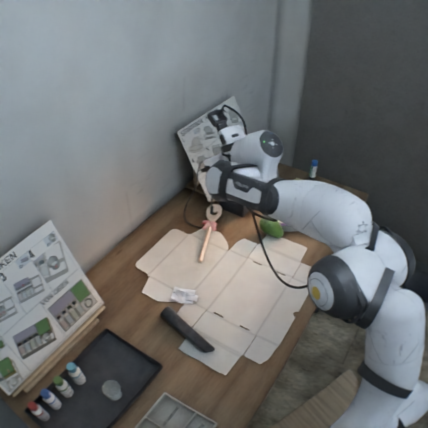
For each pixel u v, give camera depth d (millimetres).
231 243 1294
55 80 824
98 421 779
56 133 892
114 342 970
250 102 1840
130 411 814
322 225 627
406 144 1703
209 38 1322
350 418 564
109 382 842
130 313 1055
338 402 940
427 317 1964
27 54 722
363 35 1531
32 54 734
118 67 993
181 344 979
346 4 1487
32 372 849
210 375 906
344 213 598
